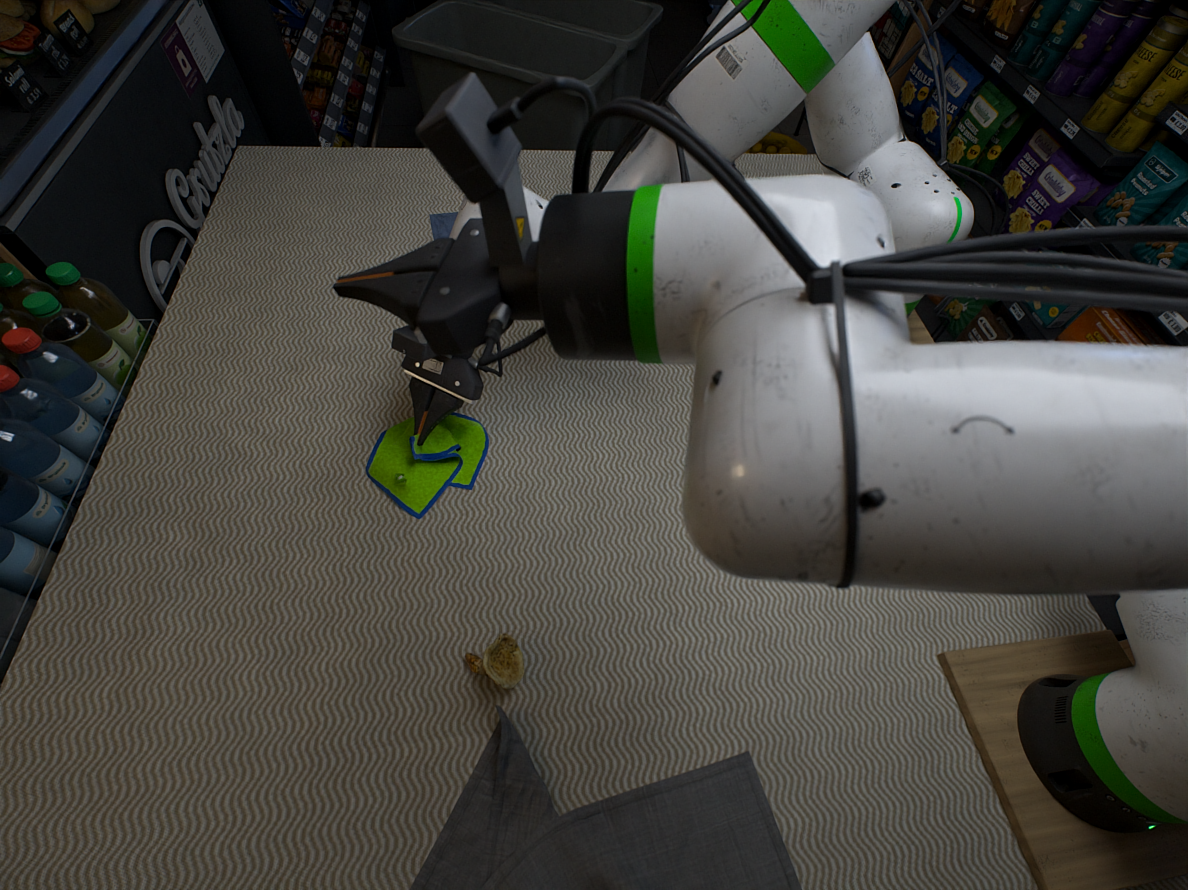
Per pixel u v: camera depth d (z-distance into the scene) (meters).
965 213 0.739
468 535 0.697
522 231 0.313
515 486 0.742
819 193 0.267
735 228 0.269
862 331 0.220
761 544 0.209
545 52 1.385
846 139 0.809
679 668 0.631
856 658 0.655
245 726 0.561
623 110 0.235
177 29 1.260
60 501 0.731
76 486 0.758
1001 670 0.645
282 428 0.759
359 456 0.746
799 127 2.883
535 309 0.334
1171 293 0.217
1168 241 0.278
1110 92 1.340
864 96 0.760
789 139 2.578
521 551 0.692
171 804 0.521
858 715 0.620
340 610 0.633
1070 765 0.555
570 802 0.550
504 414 0.806
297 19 1.862
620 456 0.783
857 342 0.216
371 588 0.650
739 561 0.219
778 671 0.638
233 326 0.853
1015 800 0.571
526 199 0.638
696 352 0.302
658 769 0.573
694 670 0.631
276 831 0.517
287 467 0.727
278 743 0.556
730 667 0.636
